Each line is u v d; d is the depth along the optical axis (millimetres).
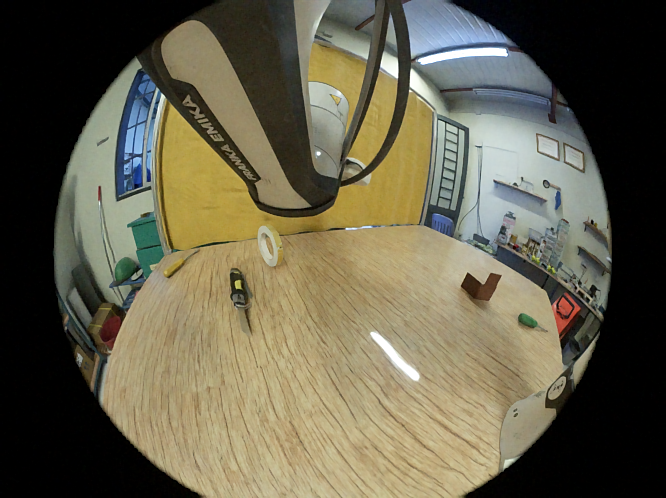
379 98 588
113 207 354
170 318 205
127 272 471
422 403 135
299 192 121
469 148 1538
